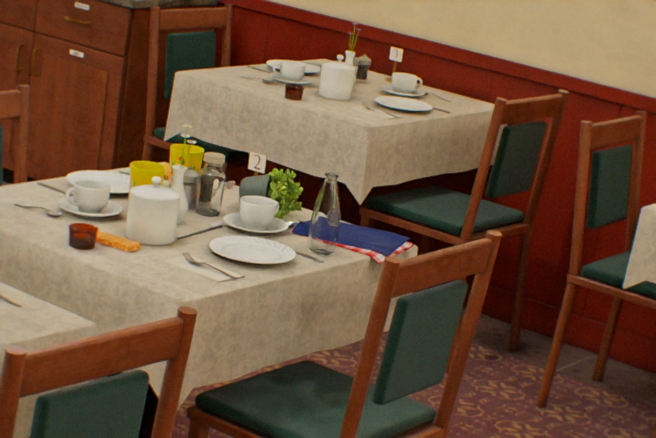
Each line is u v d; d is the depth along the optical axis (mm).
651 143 5570
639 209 5629
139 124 6470
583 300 5807
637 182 5332
